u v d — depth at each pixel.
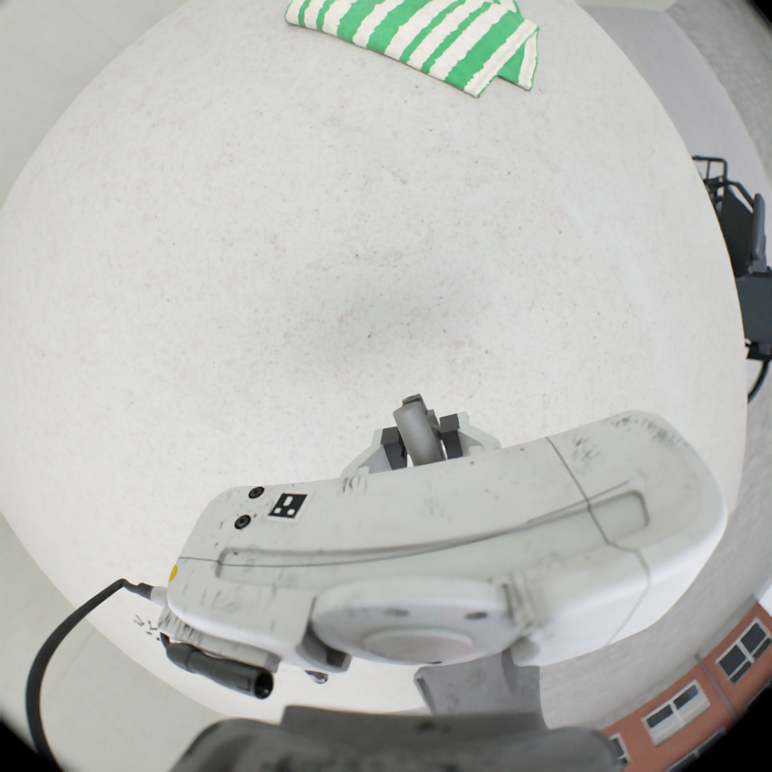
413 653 0.065
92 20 0.213
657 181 0.239
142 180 0.249
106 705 0.382
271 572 0.088
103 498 0.318
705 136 0.879
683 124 0.887
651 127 0.225
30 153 0.397
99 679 0.479
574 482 0.082
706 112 0.831
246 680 0.056
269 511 0.115
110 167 0.244
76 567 0.362
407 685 0.389
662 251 0.254
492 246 0.261
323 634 0.070
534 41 0.196
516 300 0.269
